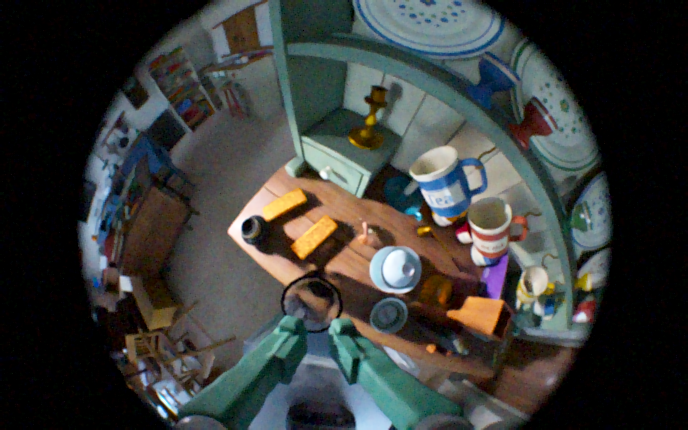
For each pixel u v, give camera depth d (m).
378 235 0.382
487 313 0.218
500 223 0.202
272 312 1.056
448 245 0.395
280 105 1.549
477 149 0.221
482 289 0.352
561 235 0.067
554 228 0.076
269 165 1.383
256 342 0.313
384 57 0.088
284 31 0.075
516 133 0.080
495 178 0.234
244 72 0.781
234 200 1.257
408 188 0.356
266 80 1.069
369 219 0.390
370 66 0.105
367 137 0.291
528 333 0.544
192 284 0.996
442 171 0.161
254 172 1.350
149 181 0.475
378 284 0.336
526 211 0.209
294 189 0.392
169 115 0.912
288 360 0.054
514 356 0.582
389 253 0.303
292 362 0.058
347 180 0.355
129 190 0.388
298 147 0.336
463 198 0.179
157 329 0.618
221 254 1.119
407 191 0.366
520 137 0.078
